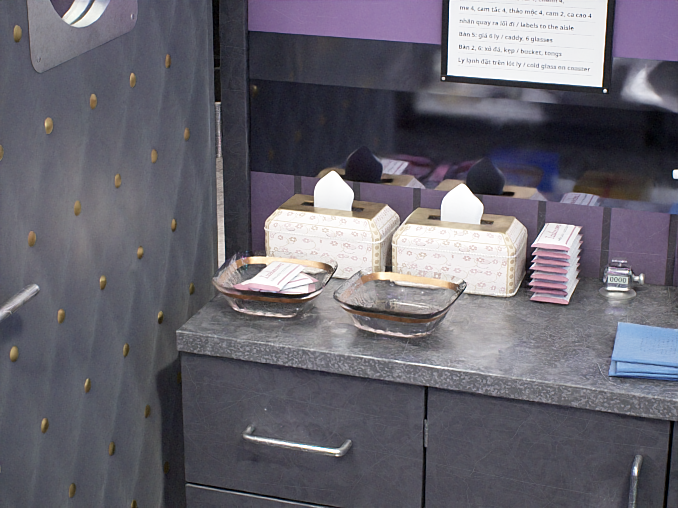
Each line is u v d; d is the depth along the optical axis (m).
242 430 2.357
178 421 2.625
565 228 2.471
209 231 2.683
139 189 2.354
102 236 2.242
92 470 2.287
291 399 2.310
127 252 2.334
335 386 2.278
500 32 2.461
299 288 2.391
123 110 2.269
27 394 2.062
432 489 2.282
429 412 2.241
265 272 2.388
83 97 2.133
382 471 2.300
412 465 2.280
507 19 2.451
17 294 1.897
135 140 2.322
